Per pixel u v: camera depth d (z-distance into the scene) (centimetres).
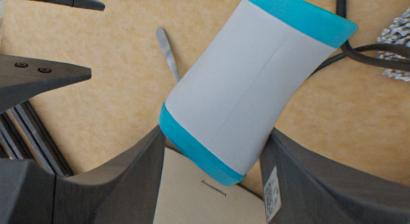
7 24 47.7
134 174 9.2
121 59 39.2
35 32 45.3
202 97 9.5
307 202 5.9
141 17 35.1
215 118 9.3
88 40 40.9
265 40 7.8
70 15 40.7
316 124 28.1
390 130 25.3
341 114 26.6
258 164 33.5
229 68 8.8
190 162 36.9
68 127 49.6
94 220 6.7
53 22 42.8
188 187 32.4
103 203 7.1
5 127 54.6
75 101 46.6
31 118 50.5
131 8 35.4
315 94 27.1
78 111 47.1
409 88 23.7
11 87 12.6
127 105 41.6
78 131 48.7
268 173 9.4
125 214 8.7
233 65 8.7
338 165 6.0
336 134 27.4
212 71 9.3
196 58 33.2
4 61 15.4
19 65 14.9
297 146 7.5
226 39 9.1
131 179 9.0
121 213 8.4
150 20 34.6
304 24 7.1
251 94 8.4
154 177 11.9
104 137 46.2
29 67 14.9
